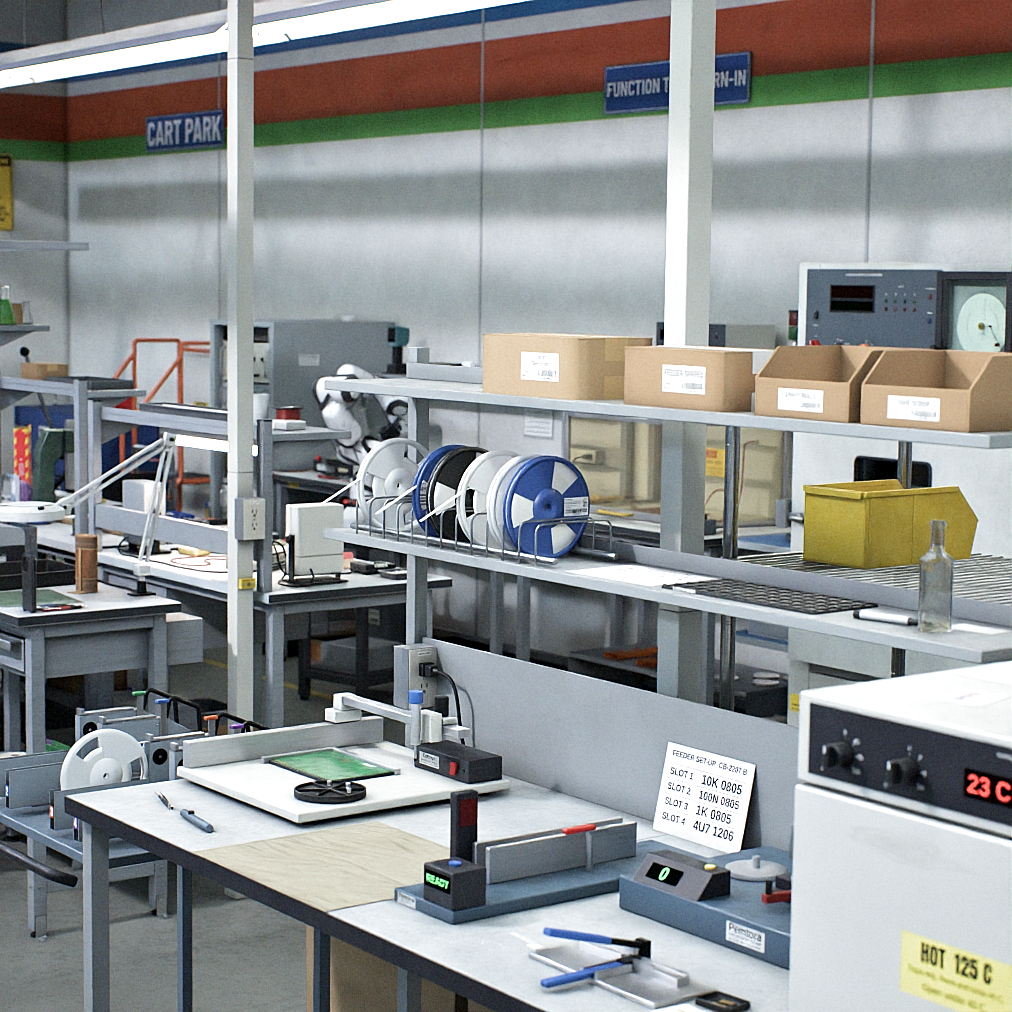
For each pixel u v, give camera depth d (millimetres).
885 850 2469
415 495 3828
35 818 4206
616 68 9194
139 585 6194
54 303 13477
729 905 3015
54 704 7712
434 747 3914
